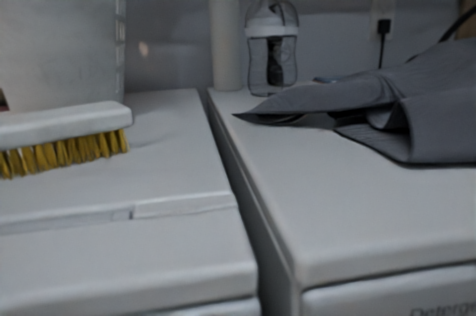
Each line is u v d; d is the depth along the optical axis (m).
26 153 0.293
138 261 0.177
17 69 0.369
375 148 0.318
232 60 0.684
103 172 0.299
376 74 0.388
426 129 0.283
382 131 0.361
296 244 0.186
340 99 0.373
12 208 0.241
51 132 0.298
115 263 0.176
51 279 0.166
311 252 0.178
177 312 0.174
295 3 0.839
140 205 0.236
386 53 0.924
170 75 0.850
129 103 0.621
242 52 0.860
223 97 0.634
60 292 0.159
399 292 0.188
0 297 0.157
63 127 0.302
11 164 0.288
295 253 0.181
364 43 0.904
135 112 0.541
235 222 0.209
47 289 0.160
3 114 0.389
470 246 0.190
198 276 0.167
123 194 0.254
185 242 0.191
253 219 0.298
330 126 0.409
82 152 0.320
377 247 0.181
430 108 0.292
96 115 0.316
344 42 0.894
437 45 0.448
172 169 0.298
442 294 0.194
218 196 0.244
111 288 0.162
